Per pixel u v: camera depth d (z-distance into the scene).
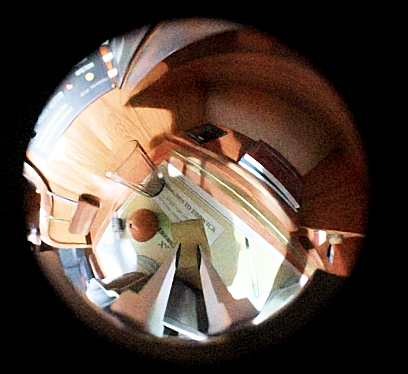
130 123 0.115
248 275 0.082
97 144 0.078
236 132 0.230
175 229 0.114
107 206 0.157
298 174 0.120
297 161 0.127
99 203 0.141
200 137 0.203
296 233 0.090
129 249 0.112
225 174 0.161
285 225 0.104
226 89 0.124
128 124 0.113
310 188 0.088
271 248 0.094
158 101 0.118
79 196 0.074
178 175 0.169
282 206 0.096
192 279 0.090
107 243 0.113
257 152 0.151
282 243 0.091
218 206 0.138
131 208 0.148
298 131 0.077
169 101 0.137
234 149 0.191
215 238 0.118
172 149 0.208
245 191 0.144
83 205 0.082
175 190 0.156
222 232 0.120
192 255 0.097
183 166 0.178
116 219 0.116
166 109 0.153
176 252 0.067
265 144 0.165
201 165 0.174
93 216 0.119
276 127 0.123
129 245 0.116
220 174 0.161
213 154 0.148
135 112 0.103
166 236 0.124
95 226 0.132
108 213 0.148
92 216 0.114
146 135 0.174
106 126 0.073
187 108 0.191
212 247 0.112
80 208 0.074
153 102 0.113
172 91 0.114
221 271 0.093
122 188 0.174
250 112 0.147
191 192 0.152
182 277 0.092
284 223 0.104
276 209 0.107
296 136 0.090
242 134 0.225
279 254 0.084
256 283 0.063
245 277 0.081
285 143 0.132
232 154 0.183
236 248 0.107
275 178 0.124
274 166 0.133
